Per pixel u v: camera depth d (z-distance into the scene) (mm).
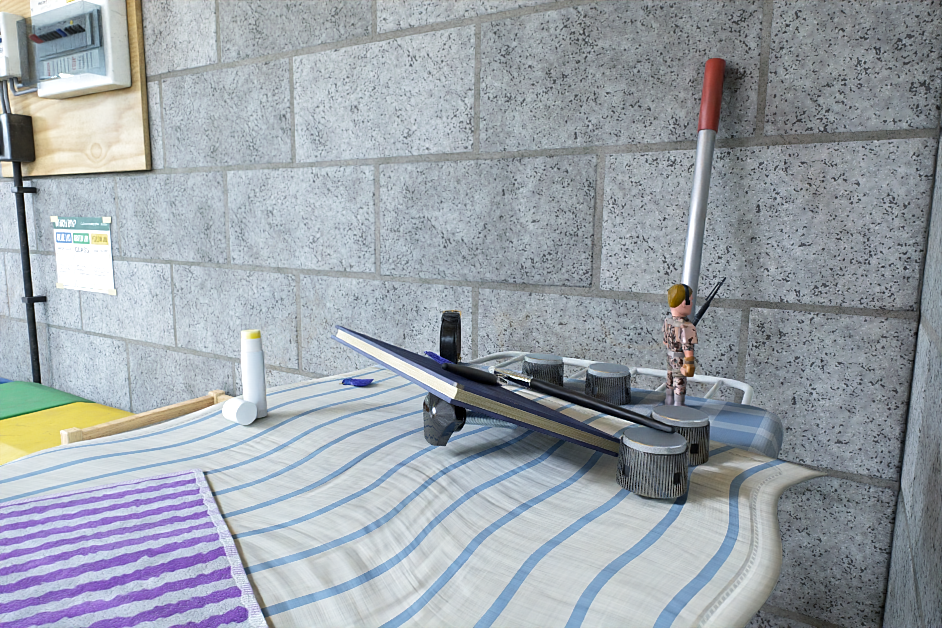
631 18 931
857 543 857
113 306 1754
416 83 1142
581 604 244
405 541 289
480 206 1103
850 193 814
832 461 861
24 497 331
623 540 292
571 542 290
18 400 1659
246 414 443
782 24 831
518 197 1062
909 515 700
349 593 250
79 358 1885
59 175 1823
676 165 923
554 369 536
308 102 1284
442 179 1137
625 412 368
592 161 988
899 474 824
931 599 507
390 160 1195
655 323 967
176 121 1513
